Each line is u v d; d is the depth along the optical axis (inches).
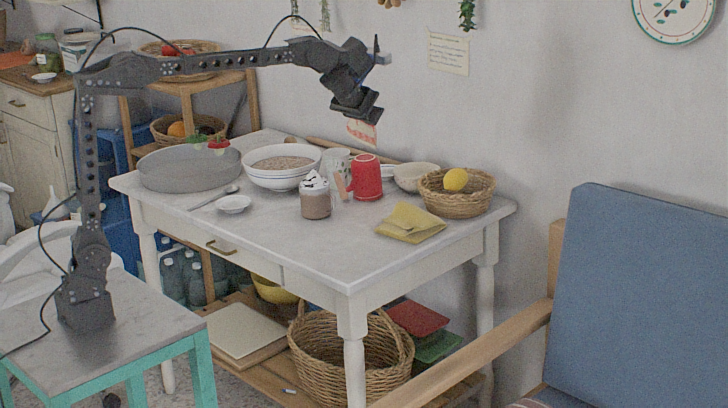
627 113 84.73
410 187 99.75
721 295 75.51
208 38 131.72
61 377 67.80
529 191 96.28
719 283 75.52
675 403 79.61
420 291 114.25
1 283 114.21
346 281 82.60
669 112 81.55
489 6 92.71
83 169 70.61
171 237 132.94
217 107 135.53
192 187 105.05
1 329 75.09
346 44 77.17
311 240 91.29
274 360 110.83
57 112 146.84
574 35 86.37
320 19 112.45
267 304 120.55
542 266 98.14
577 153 90.26
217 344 113.14
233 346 112.49
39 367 69.28
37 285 112.63
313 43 74.39
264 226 95.20
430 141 104.85
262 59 73.49
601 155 88.26
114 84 68.46
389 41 104.79
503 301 104.08
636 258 80.54
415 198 100.02
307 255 88.12
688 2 76.81
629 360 82.56
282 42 119.37
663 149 83.12
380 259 86.41
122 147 136.24
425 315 106.17
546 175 93.96
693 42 77.89
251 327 116.57
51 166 152.34
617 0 81.95
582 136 89.21
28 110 151.81
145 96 139.84
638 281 80.73
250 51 72.65
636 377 82.24
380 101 108.99
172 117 136.10
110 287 81.08
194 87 120.64
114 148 135.78
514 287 102.14
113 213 142.26
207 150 116.02
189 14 133.44
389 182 104.95
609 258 82.52
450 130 102.00
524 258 99.70
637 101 83.58
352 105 79.06
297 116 121.86
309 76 117.41
